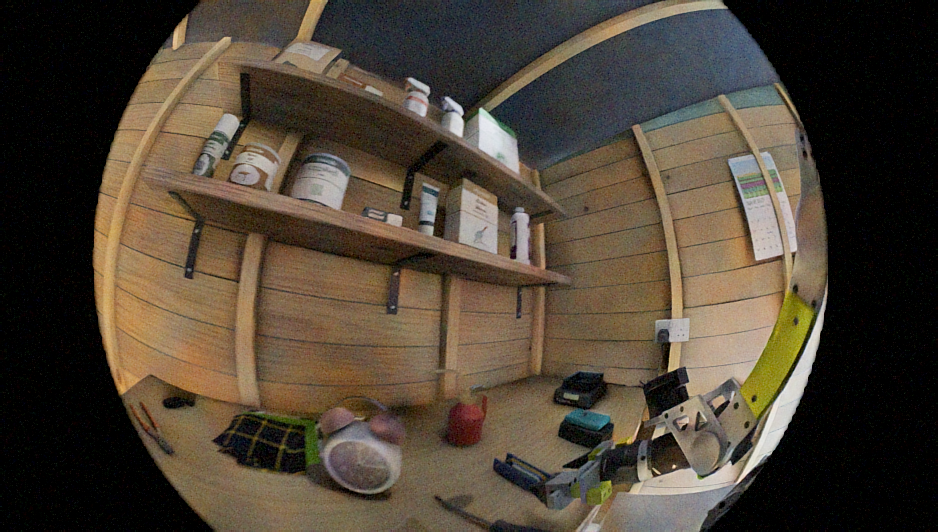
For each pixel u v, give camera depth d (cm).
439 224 78.3
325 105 38.0
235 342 33.4
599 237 92.4
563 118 86.8
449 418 40.5
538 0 34.6
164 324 17.9
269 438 20.3
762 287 26.6
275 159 31.2
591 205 97.6
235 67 17.4
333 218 33.0
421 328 68.4
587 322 89.6
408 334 65.2
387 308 56.6
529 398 65.1
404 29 48.2
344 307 54.4
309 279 49.4
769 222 23.1
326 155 35.7
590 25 38.7
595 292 89.6
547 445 35.2
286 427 25.7
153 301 15.8
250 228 34.4
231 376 30.1
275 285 43.2
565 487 13.5
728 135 36.6
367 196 62.5
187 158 24.0
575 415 38.2
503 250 98.7
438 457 32.0
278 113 36.3
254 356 35.3
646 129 73.9
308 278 49.2
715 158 45.7
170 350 17.6
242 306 34.0
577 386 57.7
